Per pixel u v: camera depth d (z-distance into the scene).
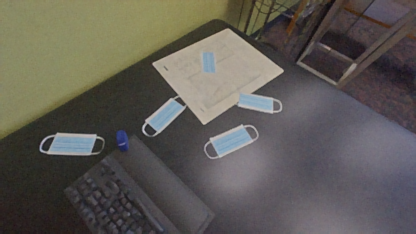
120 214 0.437
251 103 0.642
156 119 0.594
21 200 0.458
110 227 0.408
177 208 0.447
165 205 0.450
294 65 0.755
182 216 0.439
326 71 1.438
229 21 1.117
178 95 0.650
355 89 1.350
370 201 0.488
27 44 0.473
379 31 1.754
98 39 0.600
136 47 0.734
